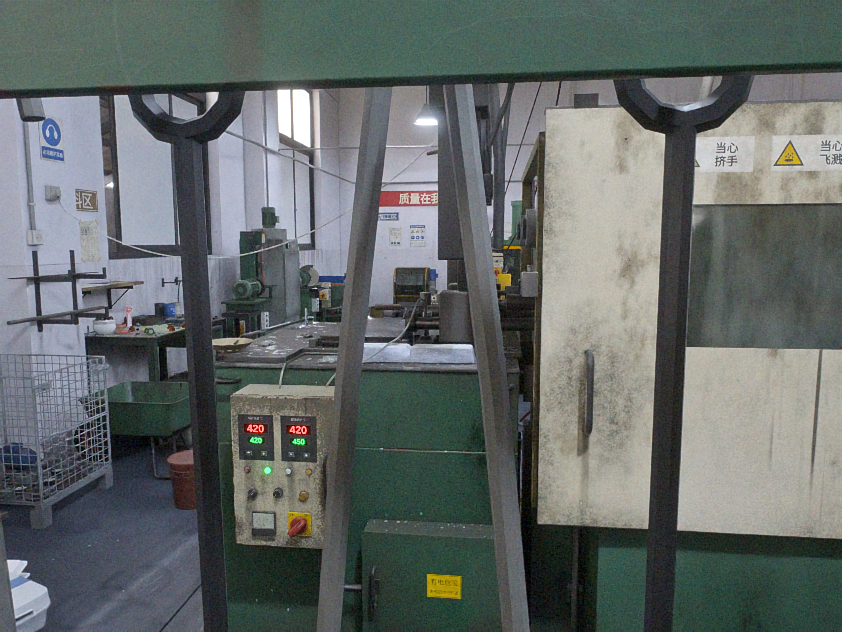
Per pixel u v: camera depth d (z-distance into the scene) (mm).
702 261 2239
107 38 214
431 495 1903
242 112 7539
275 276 6926
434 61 202
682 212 245
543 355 1645
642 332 1608
